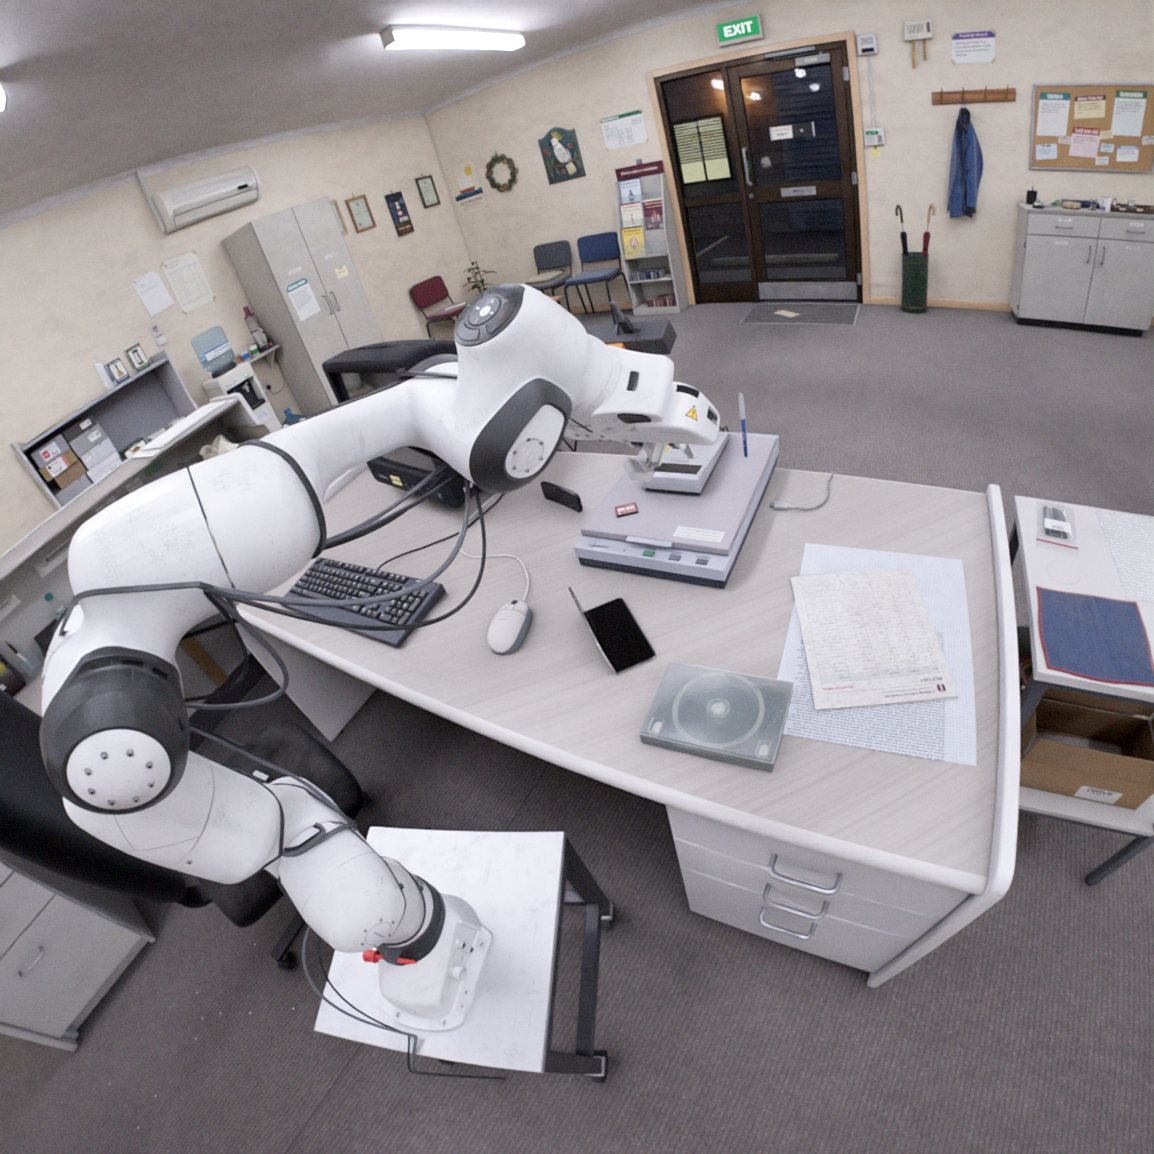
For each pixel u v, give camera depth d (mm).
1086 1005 700
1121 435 1983
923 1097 701
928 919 598
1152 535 734
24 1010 922
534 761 1592
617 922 1169
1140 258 2388
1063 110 2325
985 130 2700
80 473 2730
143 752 280
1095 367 2515
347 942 453
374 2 1885
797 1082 799
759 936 1057
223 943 1277
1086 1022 678
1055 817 810
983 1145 600
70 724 252
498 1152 806
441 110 4559
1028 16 2076
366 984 707
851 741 664
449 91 4163
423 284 5166
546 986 667
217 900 911
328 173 4018
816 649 788
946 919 568
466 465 462
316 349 3893
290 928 1199
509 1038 616
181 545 307
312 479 388
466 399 443
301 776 1124
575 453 1468
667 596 969
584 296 5439
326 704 1781
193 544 311
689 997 993
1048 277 2836
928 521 936
